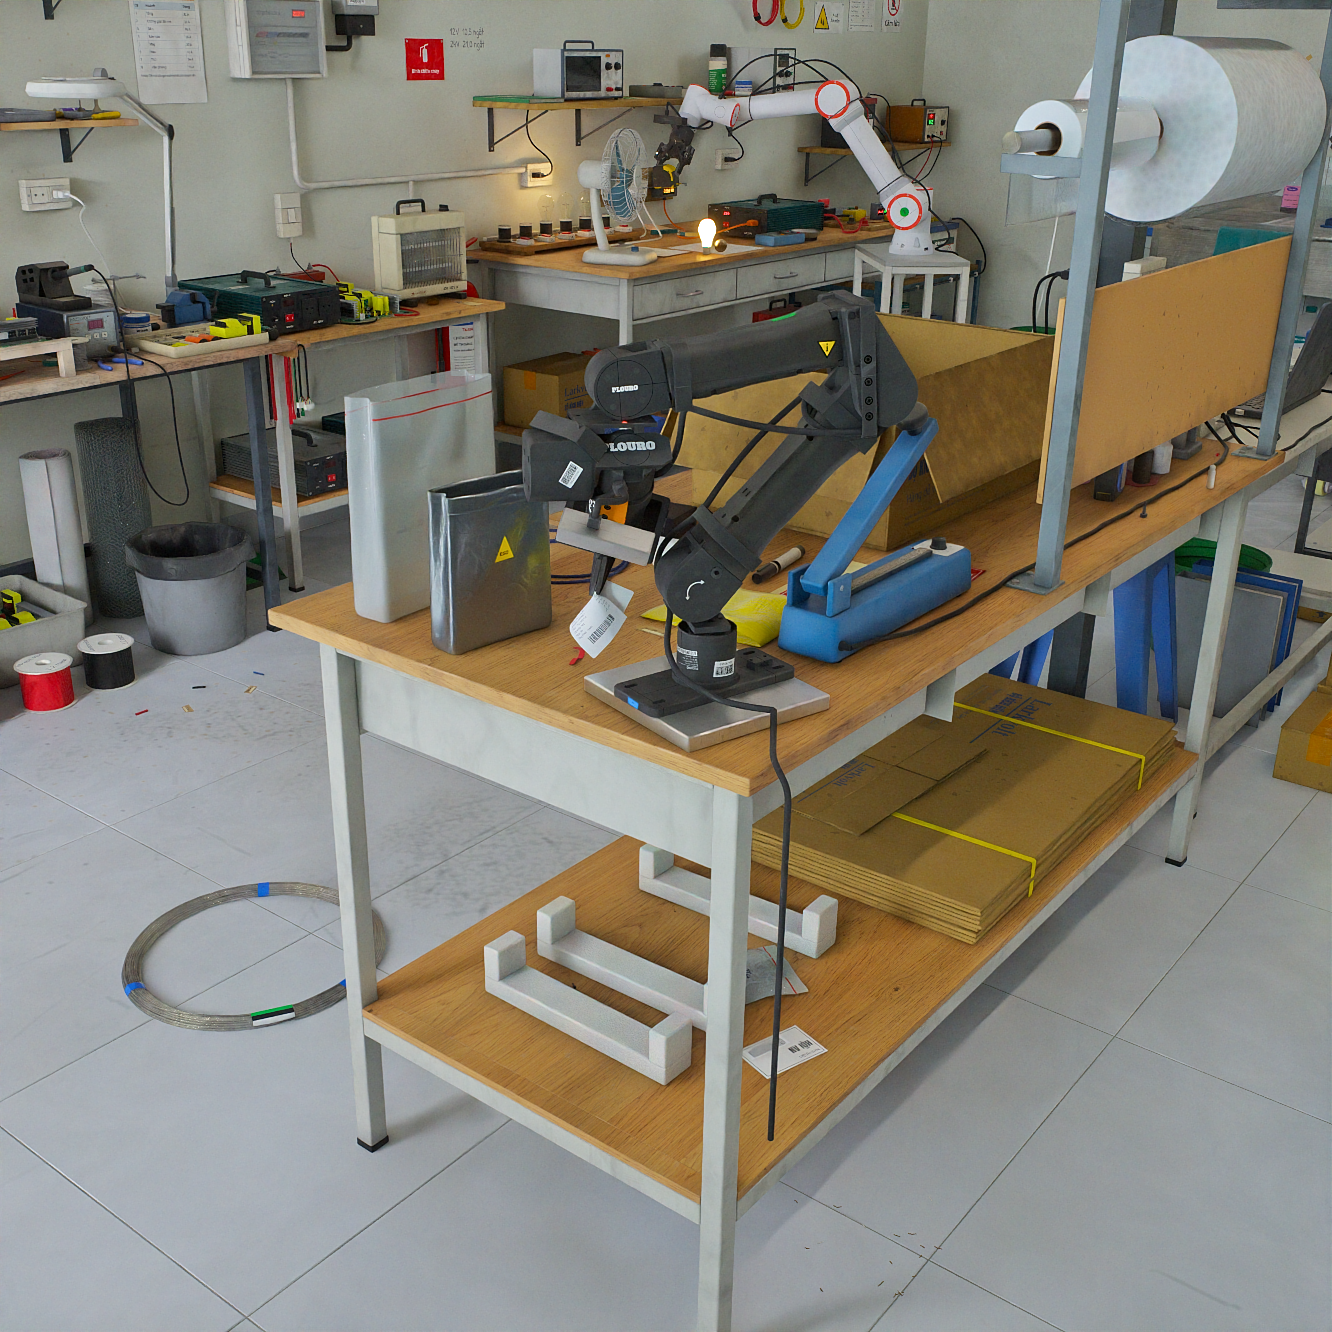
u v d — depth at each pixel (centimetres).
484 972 208.1
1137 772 261.2
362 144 450.3
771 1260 192.0
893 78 673.9
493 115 488.5
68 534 378.9
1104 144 169.3
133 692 352.6
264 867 280.0
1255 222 613.8
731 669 153.7
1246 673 342.3
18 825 293.1
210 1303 184.0
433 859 283.7
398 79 454.9
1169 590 328.5
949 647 171.7
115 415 407.2
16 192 370.5
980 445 206.1
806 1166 208.1
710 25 564.3
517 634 172.4
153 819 296.2
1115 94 168.2
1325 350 306.2
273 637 385.9
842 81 487.6
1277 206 615.2
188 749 325.2
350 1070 225.7
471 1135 212.8
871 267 571.3
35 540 377.8
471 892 273.0
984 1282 189.2
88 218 387.1
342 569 435.5
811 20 614.1
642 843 242.1
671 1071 186.2
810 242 527.6
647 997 201.0
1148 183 207.9
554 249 499.0
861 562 199.1
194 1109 217.0
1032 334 232.0
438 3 459.9
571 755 164.5
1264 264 232.9
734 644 153.2
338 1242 193.6
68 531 378.7
